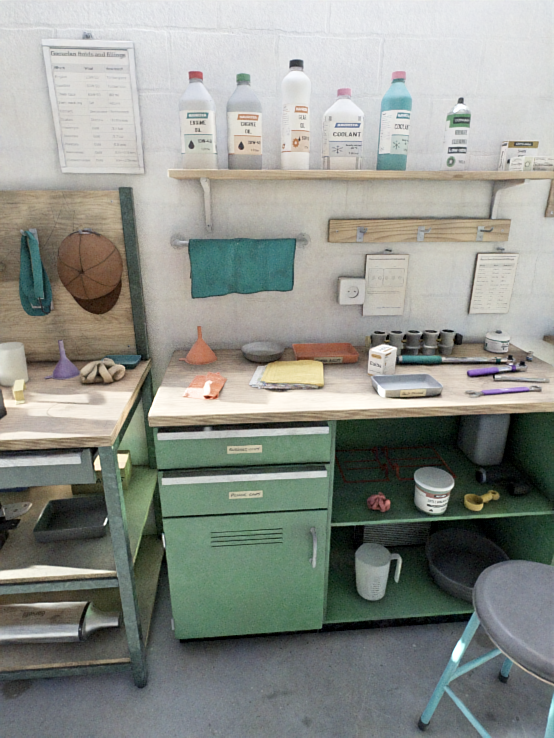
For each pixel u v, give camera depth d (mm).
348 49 1286
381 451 1704
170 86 1281
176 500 1210
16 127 1285
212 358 1442
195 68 1271
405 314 1576
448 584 1512
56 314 1443
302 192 1409
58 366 1364
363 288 1486
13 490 1517
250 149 1244
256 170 1201
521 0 1279
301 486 1227
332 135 1244
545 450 1443
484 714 1282
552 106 1382
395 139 1243
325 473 1188
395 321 1582
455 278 1546
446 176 1246
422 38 1292
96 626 1360
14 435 1039
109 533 1339
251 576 1323
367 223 1441
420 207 1454
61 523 1375
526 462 1541
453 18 1281
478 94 1354
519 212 1486
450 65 1321
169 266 1454
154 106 1295
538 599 1024
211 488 1206
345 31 1270
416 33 1286
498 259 1524
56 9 1199
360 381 1291
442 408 1145
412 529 1715
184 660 1431
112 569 1210
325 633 1520
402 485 1504
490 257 1519
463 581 1578
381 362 1289
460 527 1843
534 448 1496
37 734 1234
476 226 1472
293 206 1421
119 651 1332
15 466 1051
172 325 1521
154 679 1375
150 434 1606
